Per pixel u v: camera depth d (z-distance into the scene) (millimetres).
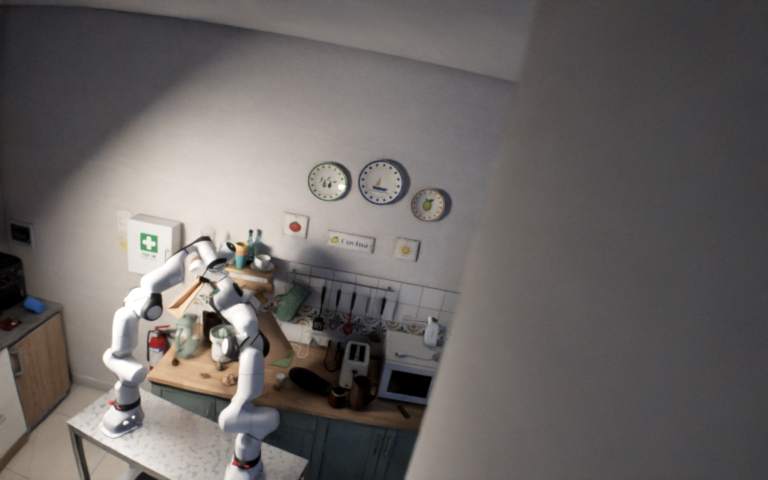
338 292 2610
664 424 224
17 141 2400
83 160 2438
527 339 447
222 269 2221
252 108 2331
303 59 2243
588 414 304
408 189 2465
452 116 2327
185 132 2379
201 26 2190
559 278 401
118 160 2436
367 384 2345
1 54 2219
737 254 198
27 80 2277
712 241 218
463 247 2577
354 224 2541
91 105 2330
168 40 2213
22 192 2510
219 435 1963
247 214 2533
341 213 2520
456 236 2554
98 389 2999
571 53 466
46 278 2711
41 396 2487
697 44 251
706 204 227
